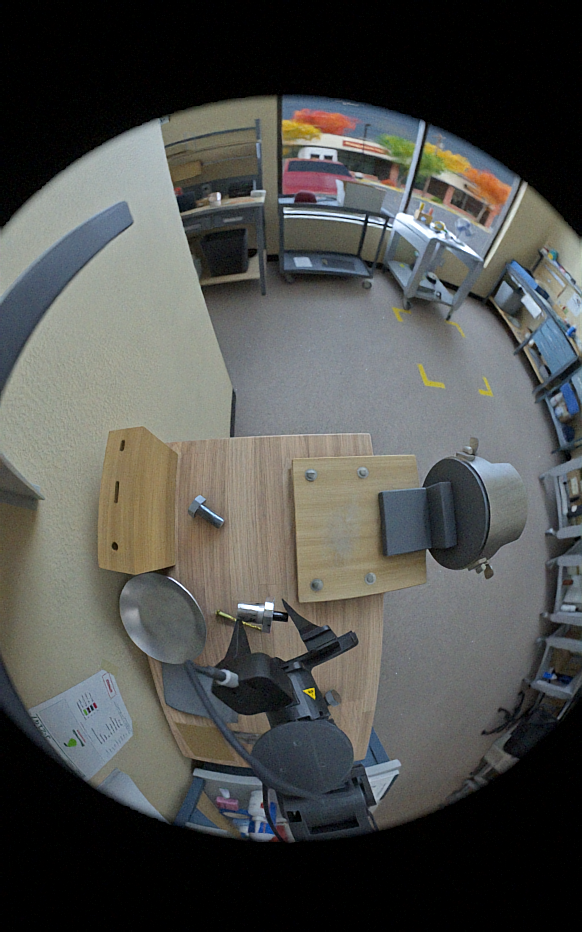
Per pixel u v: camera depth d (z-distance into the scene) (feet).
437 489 0.926
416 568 0.966
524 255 2.702
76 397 0.720
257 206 2.793
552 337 3.194
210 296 5.552
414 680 3.052
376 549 0.995
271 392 4.614
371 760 0.732
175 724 0.724
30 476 0.480
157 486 0.936
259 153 1.835
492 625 3.245
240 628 0.795
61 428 0.646
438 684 2.945
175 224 1.130
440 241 2.969
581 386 2.545
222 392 3.506
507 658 2.849
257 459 1.169
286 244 5.426
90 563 0.761
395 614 3.516
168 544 0.985
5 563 0.299
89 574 0.736
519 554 3.671
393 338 5.119
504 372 5.110
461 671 2.977
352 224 4.474
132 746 0.379
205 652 0.909
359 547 0.999
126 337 1.031
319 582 0.950
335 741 0.227
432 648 3.253
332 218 4.381
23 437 0.442
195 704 0.780
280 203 2.962
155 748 0.513
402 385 4.723
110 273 0.703
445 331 5.365
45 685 0.215
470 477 0.780
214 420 3.077
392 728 2.637
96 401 0.866
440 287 5.143
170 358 1.667
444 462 0.964
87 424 0.815
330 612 0.979
